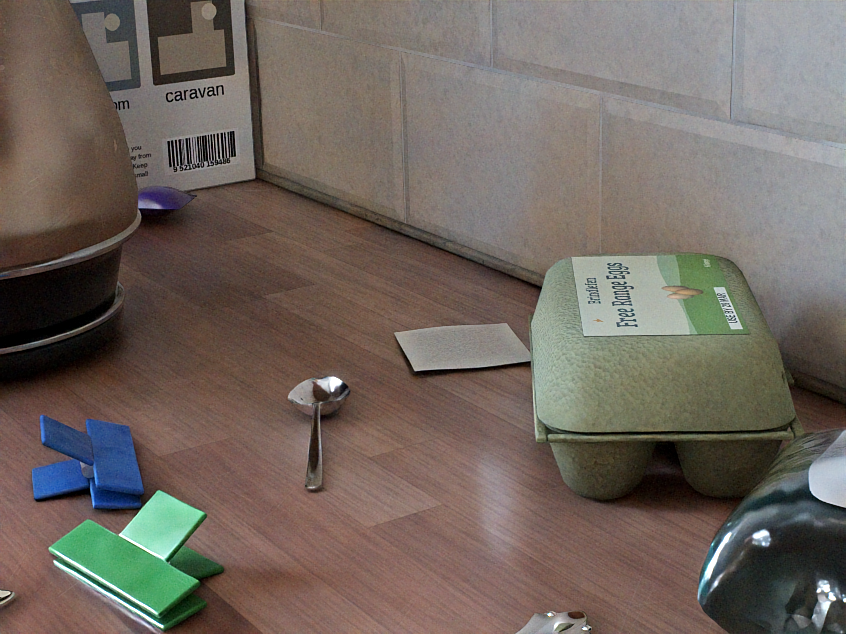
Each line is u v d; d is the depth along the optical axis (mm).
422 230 1052
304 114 1156
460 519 657
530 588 600
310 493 685
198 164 1195
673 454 713
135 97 1154
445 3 980
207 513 670
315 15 1117
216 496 685
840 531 469
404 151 1056
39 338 816
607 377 641
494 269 986
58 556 621
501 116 955
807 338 779
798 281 777
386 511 666
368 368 828
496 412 766
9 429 764
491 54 955
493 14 943
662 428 642
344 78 1099
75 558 615
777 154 772
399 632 572
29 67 786
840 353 763
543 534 642
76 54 817
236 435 748
